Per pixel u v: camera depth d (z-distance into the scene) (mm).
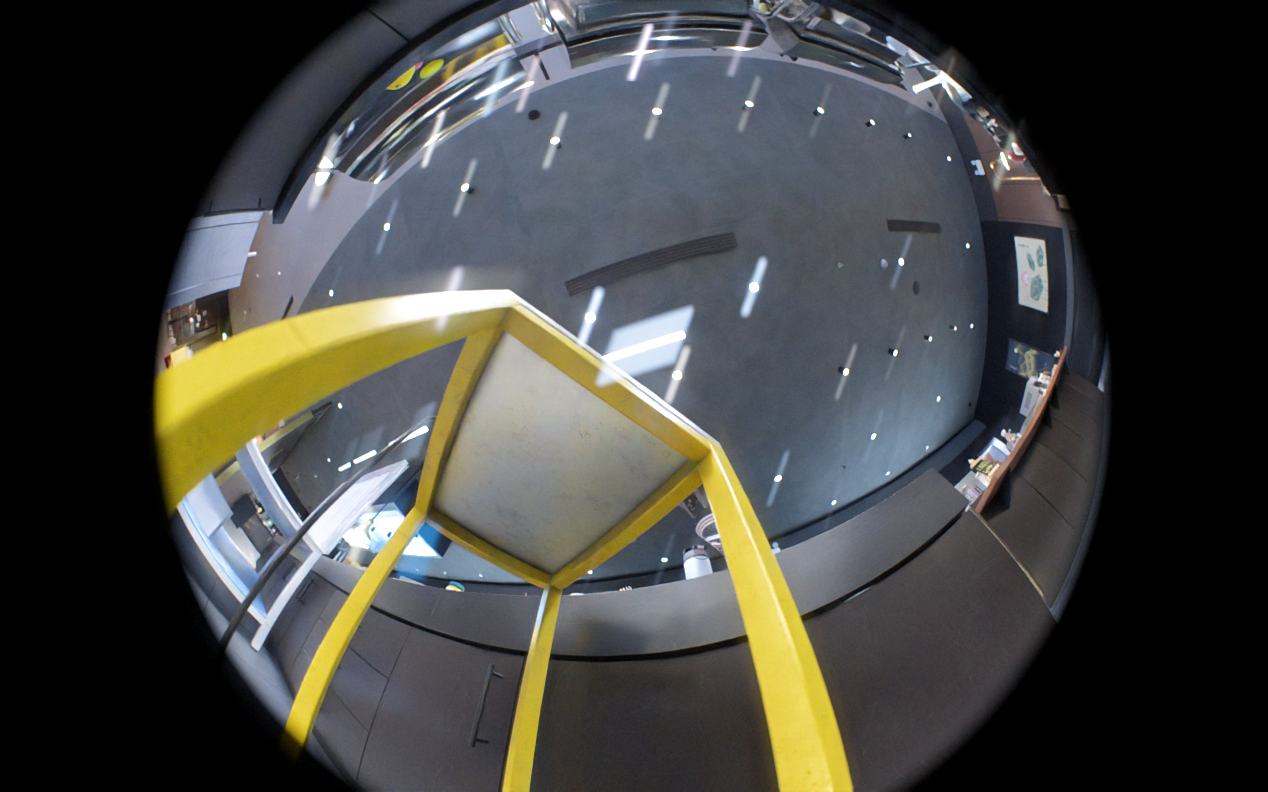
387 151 315
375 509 2552
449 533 364
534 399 292
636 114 1412
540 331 236
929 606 160
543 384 285
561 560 414
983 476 627
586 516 364
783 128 1358
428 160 1425
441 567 3961
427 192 1588
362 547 3207
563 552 403
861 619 229
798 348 2249
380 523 3049
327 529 903
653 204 1790
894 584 240
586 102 1337
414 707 176
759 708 180
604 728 202
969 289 1673
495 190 1678
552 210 1796
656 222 1854
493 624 417
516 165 1591
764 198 1712
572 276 2033
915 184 1277
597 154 1592
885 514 355
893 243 1699
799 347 2245
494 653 355
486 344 240
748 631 118
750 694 208
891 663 131
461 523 387
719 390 2427
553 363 249
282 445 1765
